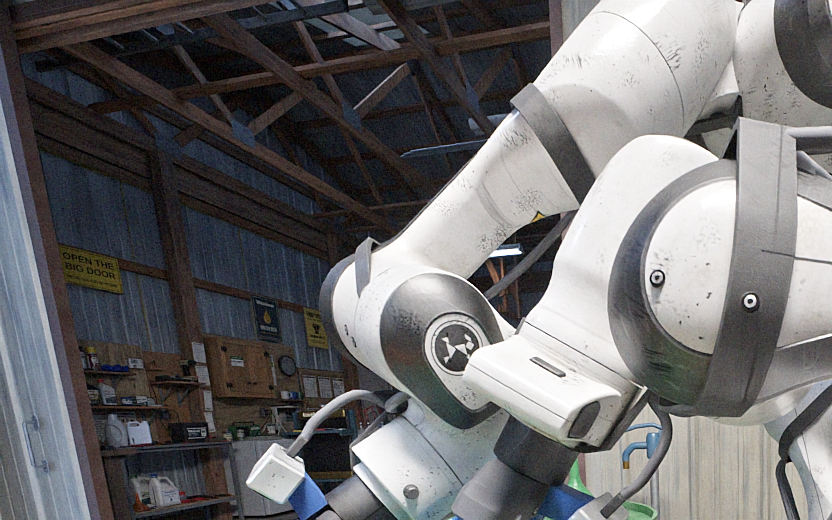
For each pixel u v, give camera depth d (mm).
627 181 285
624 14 368
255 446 5488
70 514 2798
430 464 400
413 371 356
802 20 374
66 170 4334
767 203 183
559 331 300
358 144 6984
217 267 5654
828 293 187
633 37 366
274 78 4167
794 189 186
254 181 6128
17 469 2809
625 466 1920
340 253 7284
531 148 406
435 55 3908
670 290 195
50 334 2622
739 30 425
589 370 303
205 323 5531
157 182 4939
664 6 370
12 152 2456
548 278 9420
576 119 378
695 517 2286
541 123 380
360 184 7685
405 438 399
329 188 6036
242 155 5925
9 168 2480
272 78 4166
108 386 4506
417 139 6878
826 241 185
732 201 188
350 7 4561
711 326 193
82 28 2536
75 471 2728
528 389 263
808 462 588
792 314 189
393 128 6737
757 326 188
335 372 7339
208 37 3705
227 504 5555
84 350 4403
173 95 4286
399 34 5352
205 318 5525
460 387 374
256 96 6066
